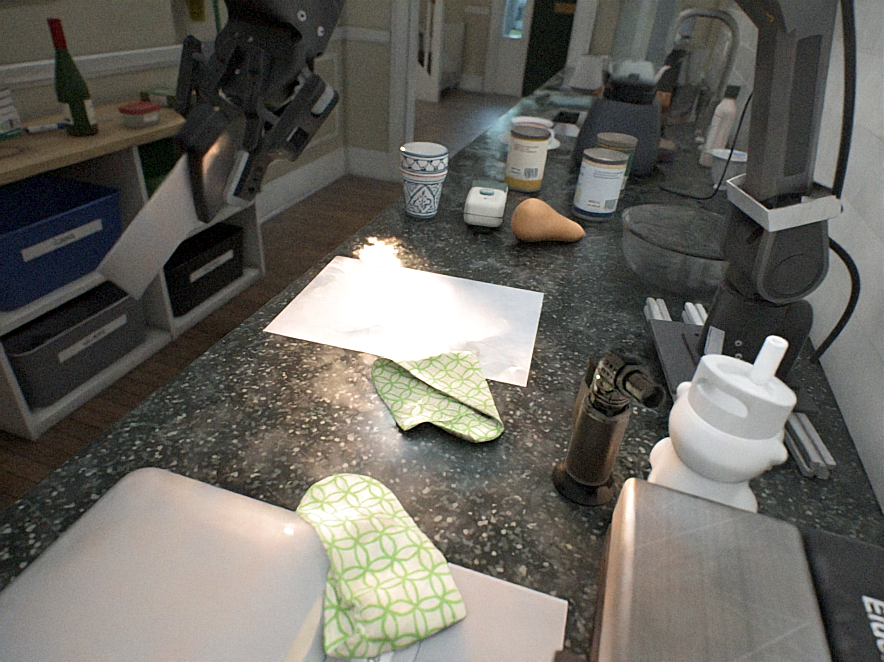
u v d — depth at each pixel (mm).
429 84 6305
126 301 1922
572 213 1018
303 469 464
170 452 469
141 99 2086
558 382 588
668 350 605
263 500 434
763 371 366
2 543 389
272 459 471
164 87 2167
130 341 1999
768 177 475
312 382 560
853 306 545
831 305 660
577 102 1920
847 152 427
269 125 404
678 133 1645
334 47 3512
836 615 300
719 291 560
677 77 2128
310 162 3553
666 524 342
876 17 739
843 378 588
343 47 3615
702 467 372
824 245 484
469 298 726
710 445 362
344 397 544
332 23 402
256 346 605
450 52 6575
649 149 1201
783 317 543
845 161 432
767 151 466
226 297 2419
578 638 360
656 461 429
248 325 638
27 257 1559
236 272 2495
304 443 489
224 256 2373
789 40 417
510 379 586
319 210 3388
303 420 513
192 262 2180
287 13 372
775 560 325
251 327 635
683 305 750
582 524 436
